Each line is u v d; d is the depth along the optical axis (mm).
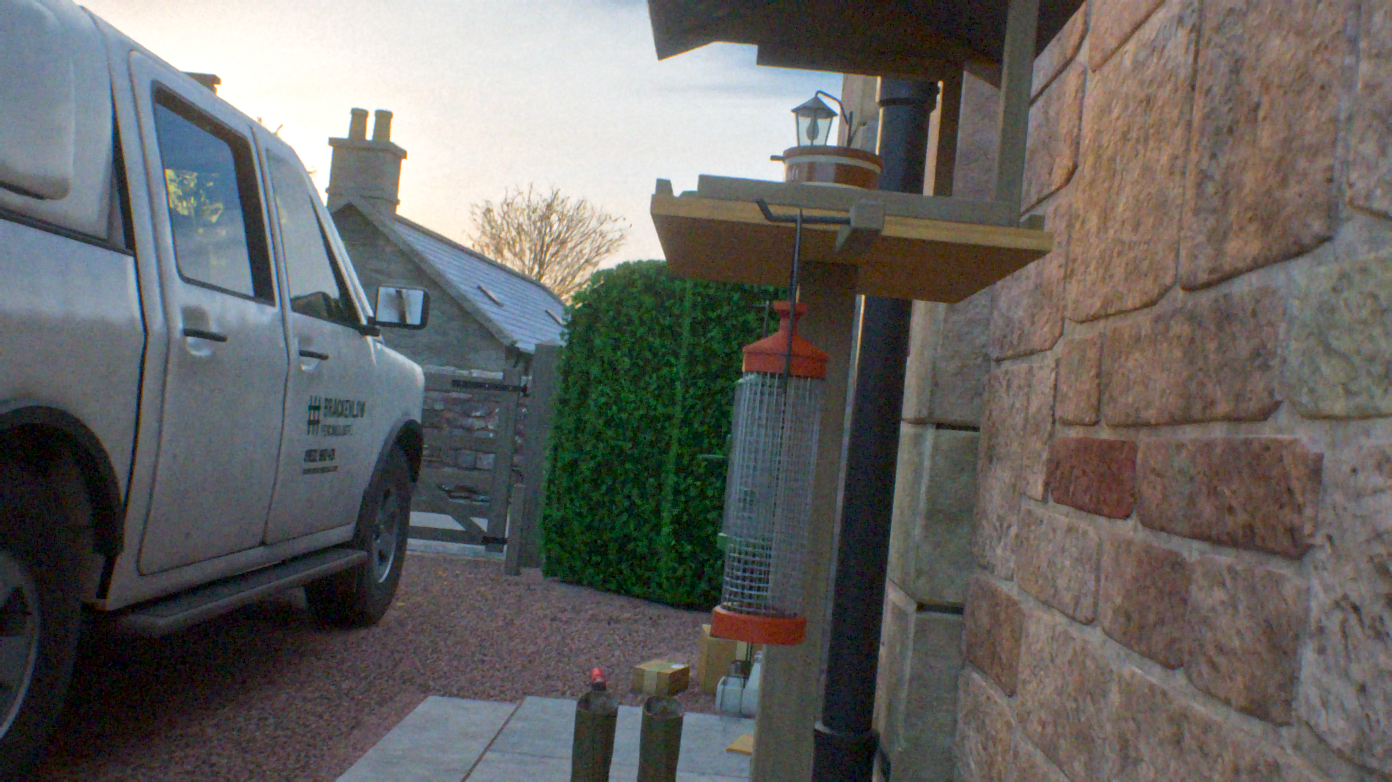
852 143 4390
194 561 3453
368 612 5296
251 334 3675
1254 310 1053
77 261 2712
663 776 2686
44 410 2522
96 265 2795
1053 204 1788
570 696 4463
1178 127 1290
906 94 2228
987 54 1593
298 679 4301
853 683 2210
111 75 3030
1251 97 1100
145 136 3139
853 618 2215
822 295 1372
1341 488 876
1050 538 1617
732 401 6811
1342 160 934
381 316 4836
